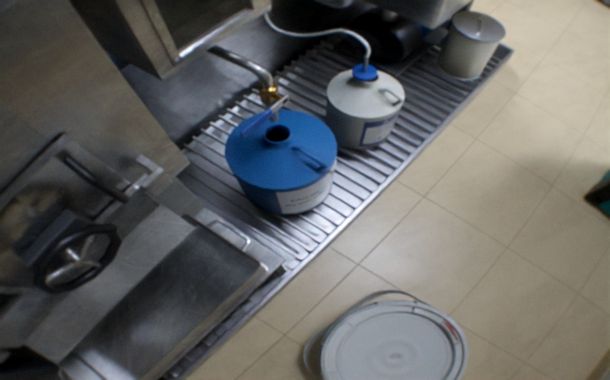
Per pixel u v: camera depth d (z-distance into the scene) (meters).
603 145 1.279
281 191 0.879
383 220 1.200
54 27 0.281
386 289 1.134
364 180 1.228
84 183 0.460
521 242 1.170
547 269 1.139
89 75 0.363
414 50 1.266
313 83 1.270
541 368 1.036
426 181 1.238
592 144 1.280
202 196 1.126
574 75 1.386
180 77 0.957
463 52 1.105
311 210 1.129
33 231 0.437
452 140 1.284
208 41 0.549
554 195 1.218
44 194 0.411
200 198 1.217
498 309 1.105
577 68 1.399
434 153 1.269
